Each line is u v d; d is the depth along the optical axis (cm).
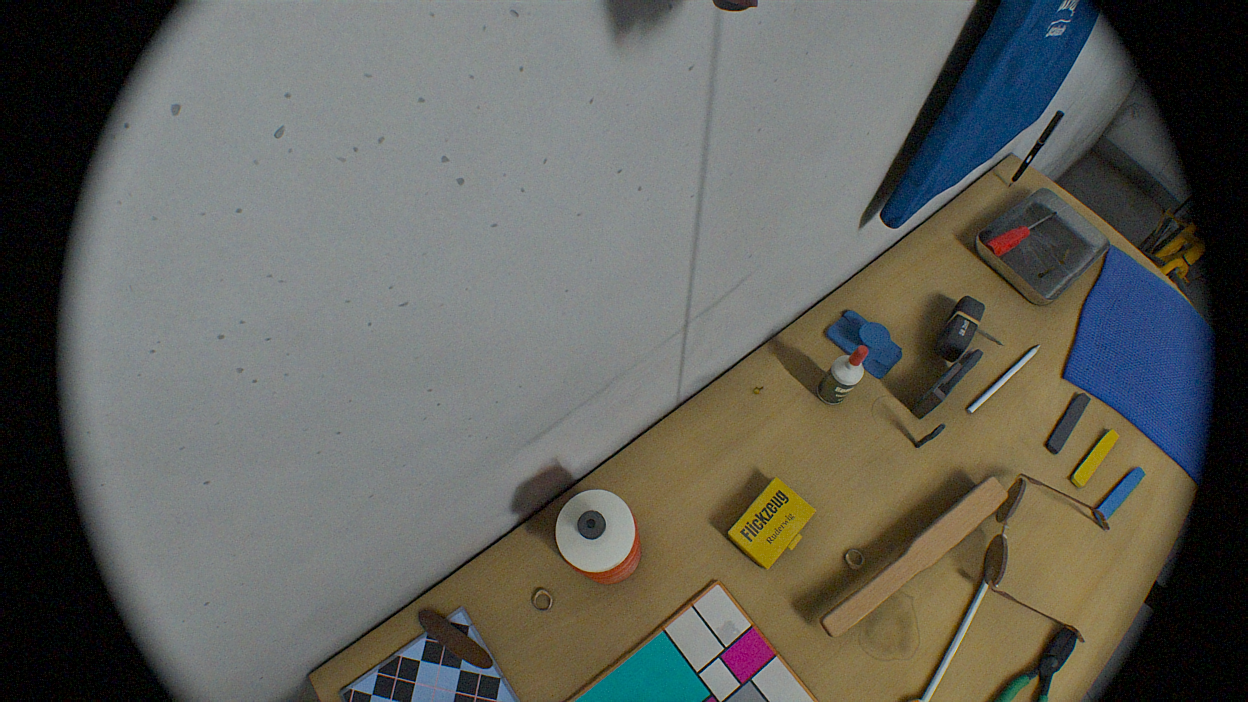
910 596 52.4
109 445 17.2
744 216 38.4
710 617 52.1
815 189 43.0
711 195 33.2
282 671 46.1
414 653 51.0
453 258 23.1
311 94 14.3
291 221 16.8
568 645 51.6
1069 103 93.7
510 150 20.7
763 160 34.1
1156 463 57.2
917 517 56.4
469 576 55.2
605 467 60.6
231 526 25.9
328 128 15.4
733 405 63.9
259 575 31.2
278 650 41.8
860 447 60.7
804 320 69.5
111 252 13.0
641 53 21.2
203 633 31.4
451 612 53.4
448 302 25.0
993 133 51.3
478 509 47.4
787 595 53.2
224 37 11.5
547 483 54.6
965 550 54.3
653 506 58.3
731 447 61.3
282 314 19.2
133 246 13.5
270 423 22.8
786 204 41.5
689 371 57.6
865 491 58.1
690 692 48.8
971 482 57.9
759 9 23.3
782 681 48.9
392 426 29.4
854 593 49.8
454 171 19.8
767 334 67.3
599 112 22.2
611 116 22.8
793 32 26.1
